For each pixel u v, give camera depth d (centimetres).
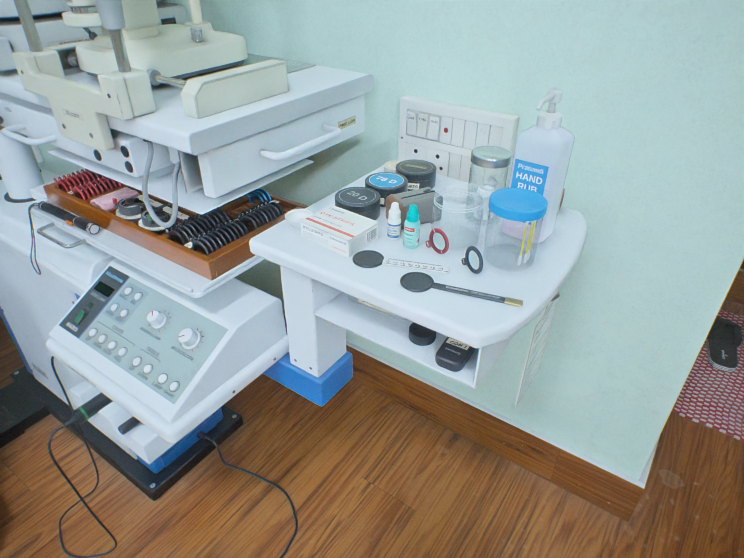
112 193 93.8
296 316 80.6
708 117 74.8
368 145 112.3
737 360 156.6
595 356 103.6
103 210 89.1
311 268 71.0
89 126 71.5
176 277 78.3
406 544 112.2
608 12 76.0
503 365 118.7
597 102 82.3
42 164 213.2
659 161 81.0
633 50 76.3
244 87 71.4
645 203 85.0
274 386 150.6
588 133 85.2
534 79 86.2
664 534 114.3
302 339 82.5
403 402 144.0
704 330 88.9
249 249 81.7
